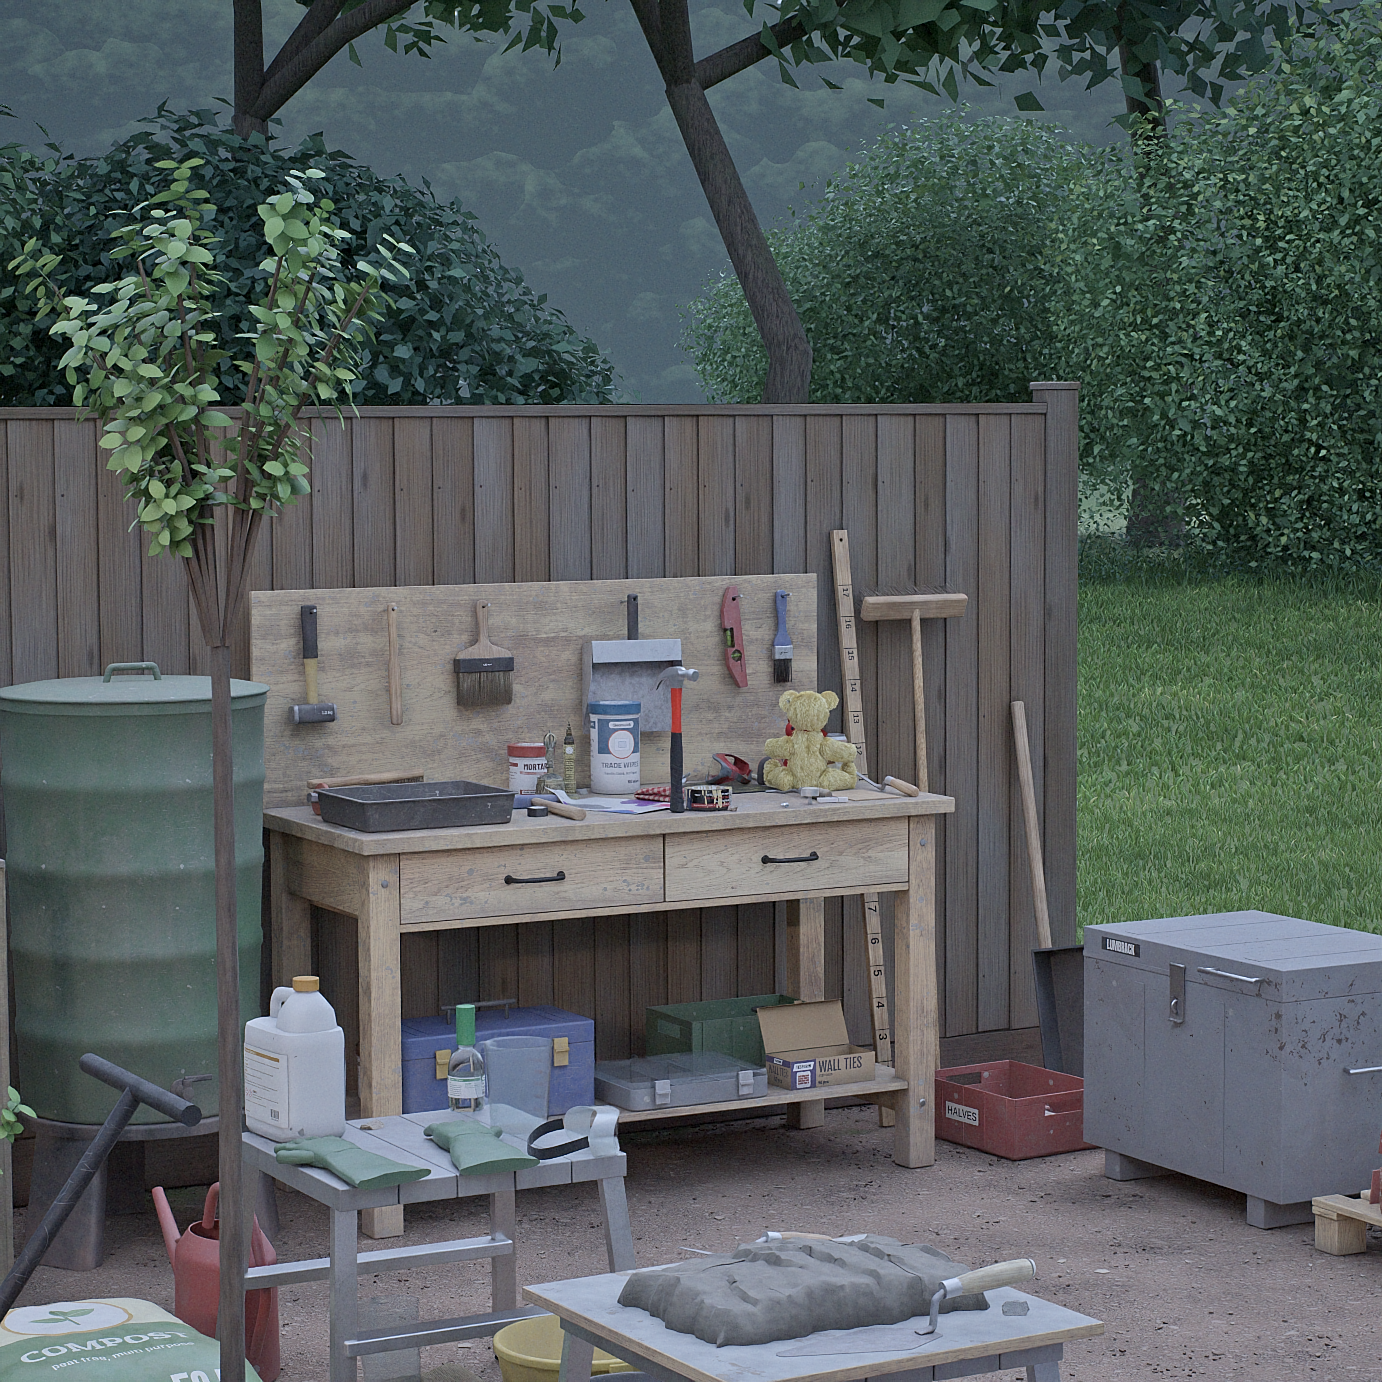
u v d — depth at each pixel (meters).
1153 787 15.494
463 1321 5.738
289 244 4.680
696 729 8.293
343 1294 5.624
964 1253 7.178
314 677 7.752
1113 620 23.792
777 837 7.740
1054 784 8.921
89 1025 7.055
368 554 7.936
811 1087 7.888
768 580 8.362
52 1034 7.090
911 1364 4.531
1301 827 14.335
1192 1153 7.563
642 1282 4.787
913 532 8.664
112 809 6.995
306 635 7.742
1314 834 14.079
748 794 8.000
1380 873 12.787
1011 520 8.800
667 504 8.309
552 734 7.834
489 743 8.025
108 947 7.030
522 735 8.065
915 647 8.565
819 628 8.544
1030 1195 7.704
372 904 7.261
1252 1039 7.354
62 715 6.989
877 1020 8.454
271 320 4.719
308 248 4.662
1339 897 12.317
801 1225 7.417
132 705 6.971
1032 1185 7.803
